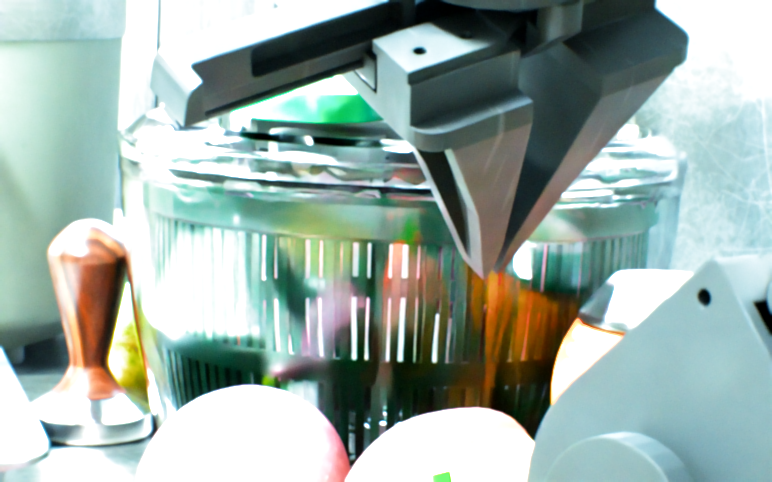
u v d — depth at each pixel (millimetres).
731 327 285
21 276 1050
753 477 284
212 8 1747
